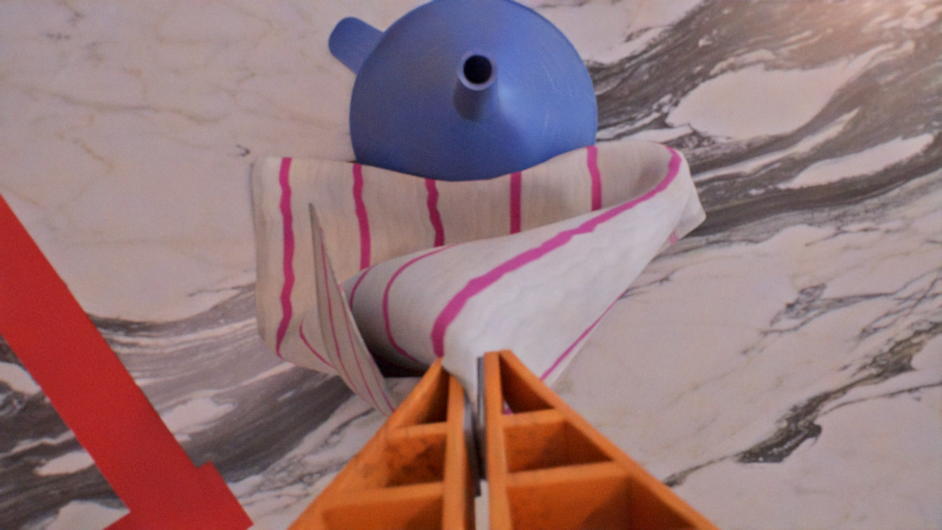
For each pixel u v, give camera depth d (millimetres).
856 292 284
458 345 110
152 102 271
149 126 271
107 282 275
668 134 278
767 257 282
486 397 99
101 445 279
